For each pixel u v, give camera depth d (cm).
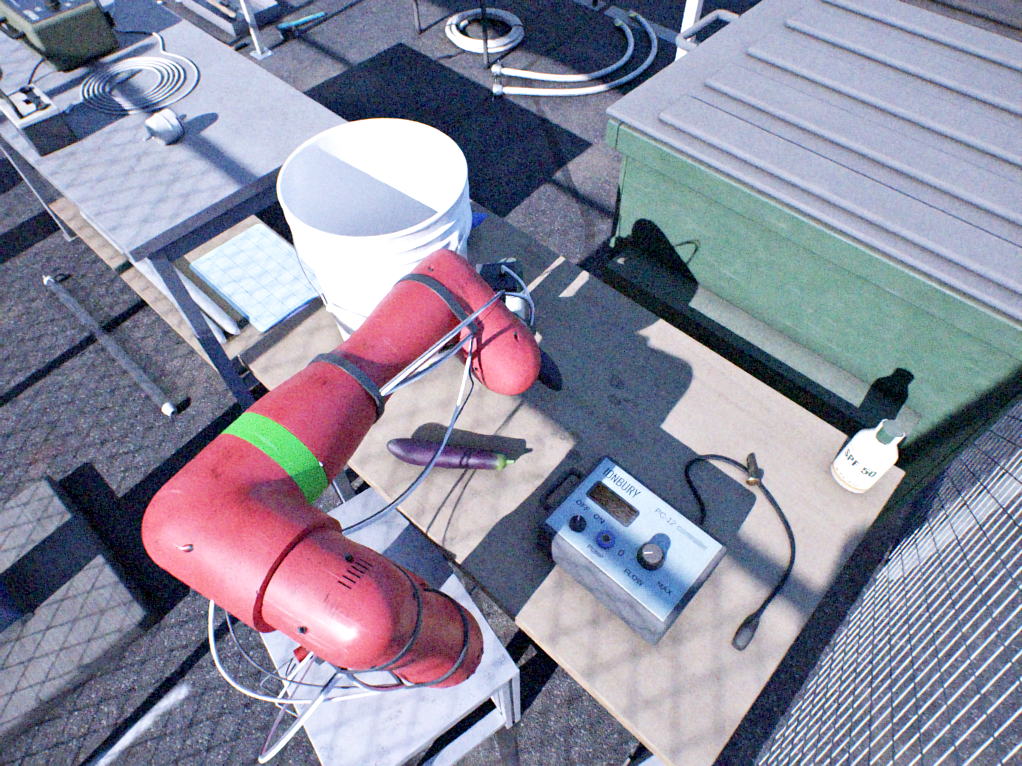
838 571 105.6
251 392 218.5
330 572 59.7
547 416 122.6
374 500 133.5
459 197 102.4
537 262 145.3
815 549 107.7
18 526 184.7
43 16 180.4
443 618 79.8
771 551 107.5
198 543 61.1
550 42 342.3
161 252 155.6
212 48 197.0
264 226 239.0
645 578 94.8
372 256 99.7
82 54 189.7
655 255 157.9
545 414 122.8
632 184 148.7
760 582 104.7
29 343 231.0
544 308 137.7
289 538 60.6
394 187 124.2
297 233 102.5
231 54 195.1
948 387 124.7
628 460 117.2
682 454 117.8
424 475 88.0
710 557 96.5
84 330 234.2
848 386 137.1
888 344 128.1
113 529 191.5
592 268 249.7
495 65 322.0
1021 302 106.4
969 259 109.5
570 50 337.8
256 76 188.3
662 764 113.2
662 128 133.6
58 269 251.5
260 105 180.1
